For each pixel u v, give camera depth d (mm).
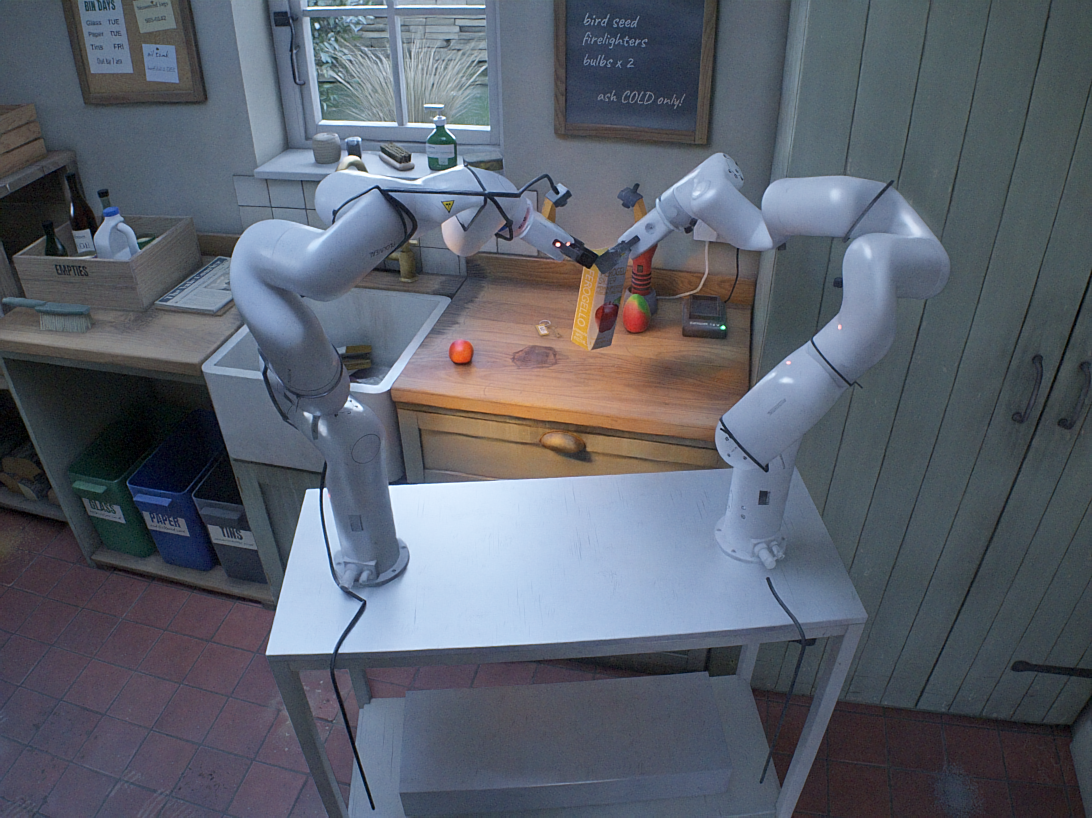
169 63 1980
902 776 1882
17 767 1864
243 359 1933
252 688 2115
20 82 2110
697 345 1849
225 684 2122
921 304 1391
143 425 2620
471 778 1574
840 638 1275
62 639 2224
